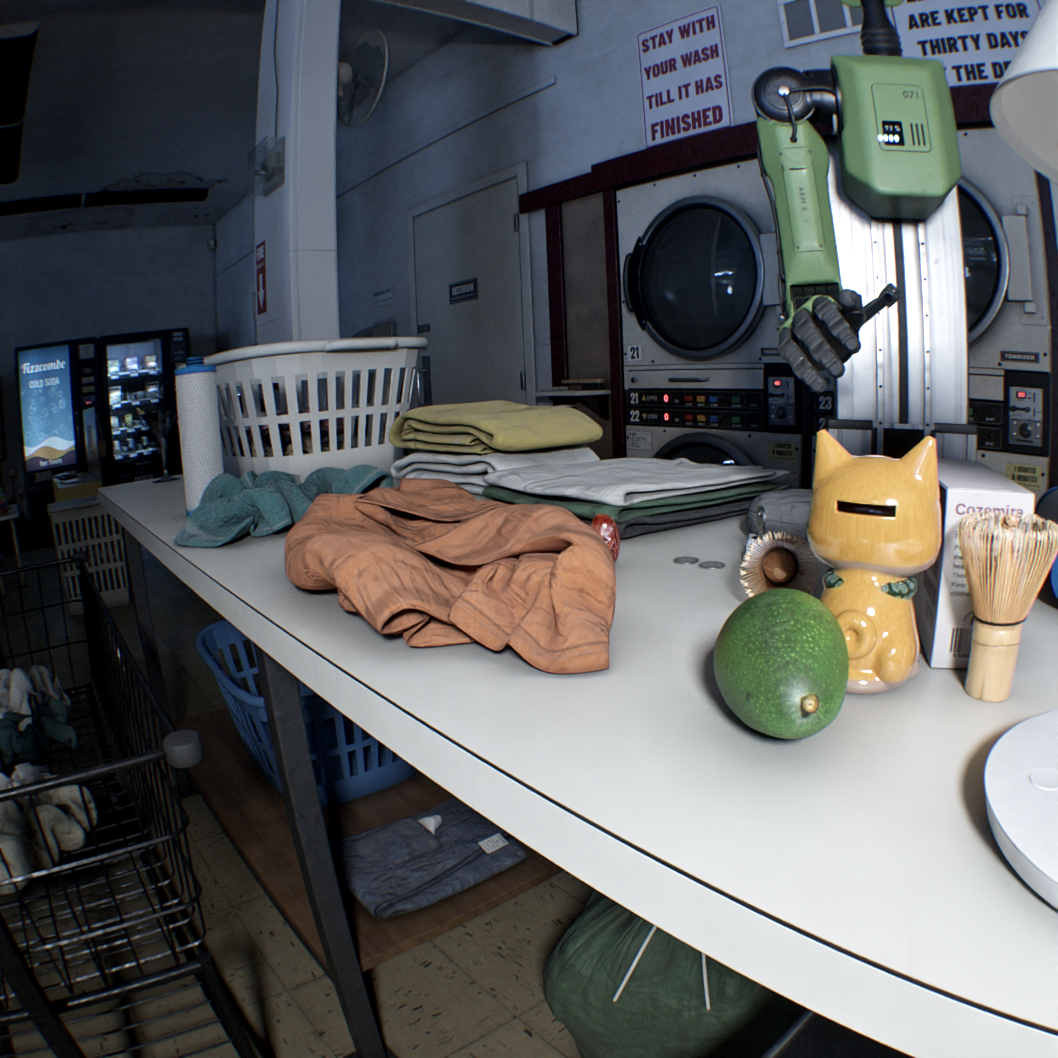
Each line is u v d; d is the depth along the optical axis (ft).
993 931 0.621
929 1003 0.570
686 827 0.916
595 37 8.708
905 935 0.653
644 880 0.882
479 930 4.349
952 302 3.351
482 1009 3.643
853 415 3.695
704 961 2.643
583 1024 2.803
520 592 1.627
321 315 7.155
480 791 1.157
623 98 8.639
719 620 1.720
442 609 1.620
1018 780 0.813
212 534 2.908
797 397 7.699
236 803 4.573
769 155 3.051
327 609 1.930
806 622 1.074
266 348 4.106
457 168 11.638
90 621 4.597
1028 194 5.154
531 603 1.600
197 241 22.459
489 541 1.954
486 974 3.939
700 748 1.126
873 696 1.250
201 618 11.063
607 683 1.399
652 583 2.054
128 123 12.203
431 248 12.573
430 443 3.994
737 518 2.903
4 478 19.385
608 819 0.949
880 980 0.618
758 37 6.891
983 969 0.570
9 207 14.566
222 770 5.012
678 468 3.346
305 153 6.650
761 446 8.194
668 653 1.534
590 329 9.963
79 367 18.424
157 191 17.421
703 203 7.900
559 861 1.022
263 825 4.330
